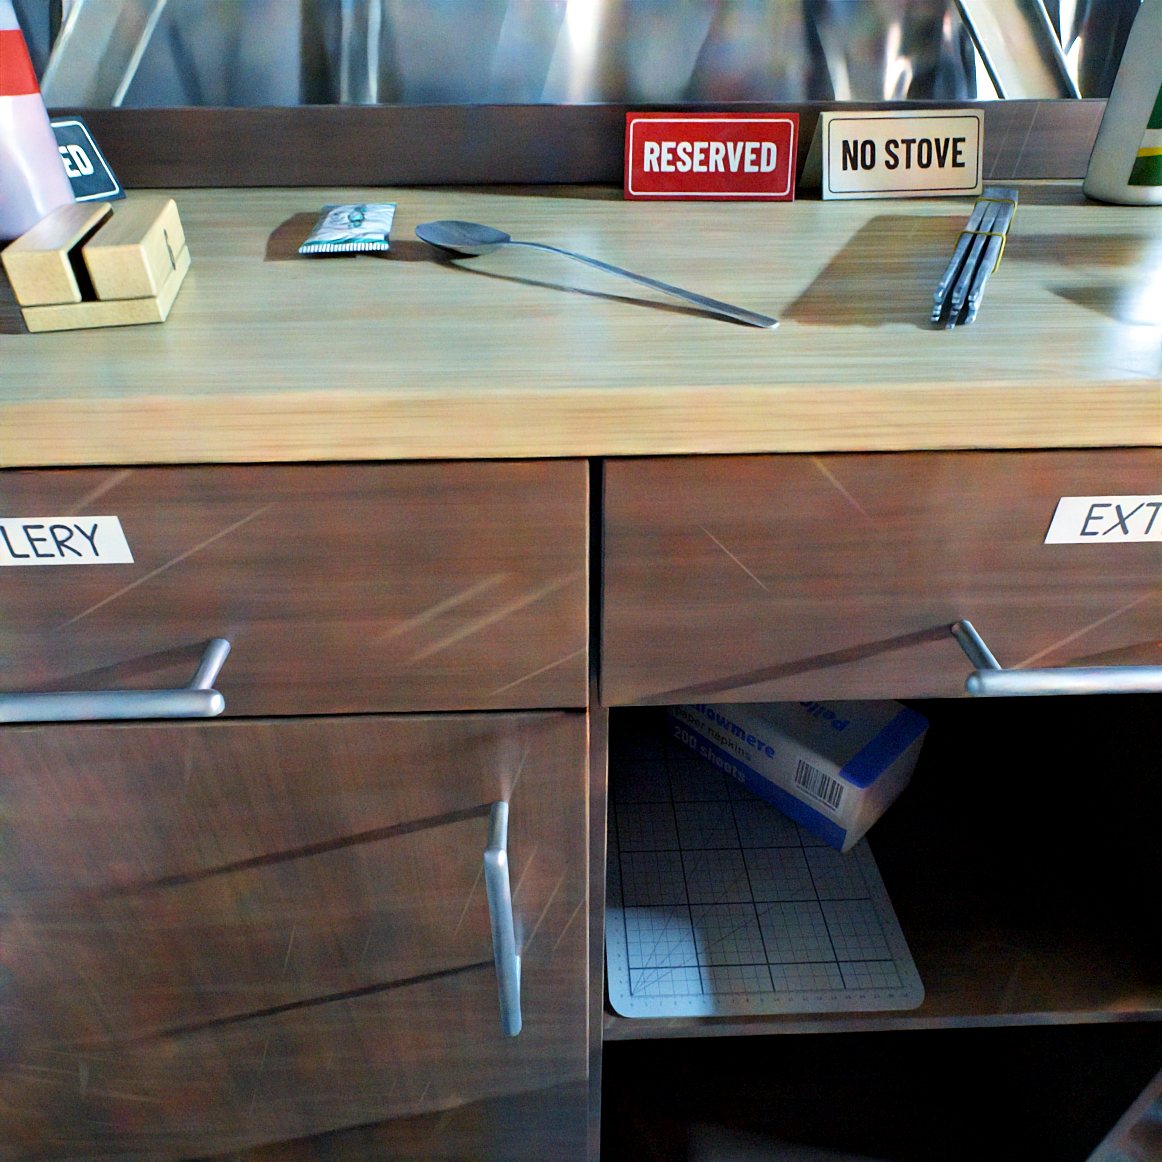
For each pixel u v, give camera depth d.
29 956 0.454
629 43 0.907
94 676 0.342
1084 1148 0.707
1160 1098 0.891
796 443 0.285
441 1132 0.594
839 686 0.359
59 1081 0.534
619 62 0.917
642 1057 0.850
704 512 0.306
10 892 0.421
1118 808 0.654
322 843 0.407
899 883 0.649
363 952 0.462
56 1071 0.527
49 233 0.330
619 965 0.592
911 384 0.275
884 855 0.671
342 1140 0.597
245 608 0.325
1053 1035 0.749
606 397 0.273
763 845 0.676
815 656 0.348
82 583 0.316
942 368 0.286
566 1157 0.625
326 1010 0.495
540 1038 0.523
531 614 0.331
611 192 0.567
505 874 0.367
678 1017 0.563
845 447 0.287
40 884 0.419
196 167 0.578
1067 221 0.483
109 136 0.566
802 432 0.283
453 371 0.286
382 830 0.403
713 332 0.319
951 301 0.352
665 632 0.338
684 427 0.280
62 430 0.274
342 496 0.298
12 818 0.390
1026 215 0.498
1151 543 0.321
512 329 0.323
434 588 0.322
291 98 1.882
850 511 0.308
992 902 0.635
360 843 0.408
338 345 0.309
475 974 0.478
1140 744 0.628
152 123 0.562
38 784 0.377
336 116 0.563
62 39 0.574
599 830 0.436
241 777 0.379
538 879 0.429
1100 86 0.932
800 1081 0.830
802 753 0.650
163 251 0.348
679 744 0.770
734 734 0.700
